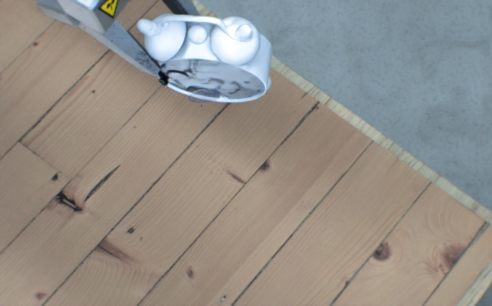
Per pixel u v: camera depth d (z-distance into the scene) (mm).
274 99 1042
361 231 998
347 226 999
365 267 986
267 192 1008
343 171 1018
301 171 1017
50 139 1020
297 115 1037
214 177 1012
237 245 990
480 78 1968
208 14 1075
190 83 743
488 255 994
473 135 1928
